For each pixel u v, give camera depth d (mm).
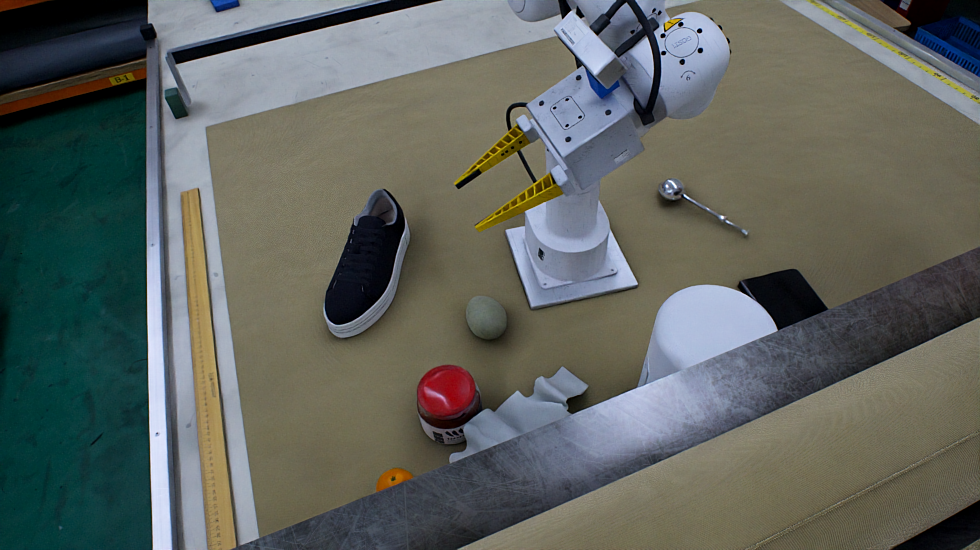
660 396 536
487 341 922
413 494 489
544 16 744
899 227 1030
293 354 926
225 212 1152
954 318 599
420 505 489
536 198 601
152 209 1147
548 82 1387
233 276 1041
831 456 428
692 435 535
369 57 1513
